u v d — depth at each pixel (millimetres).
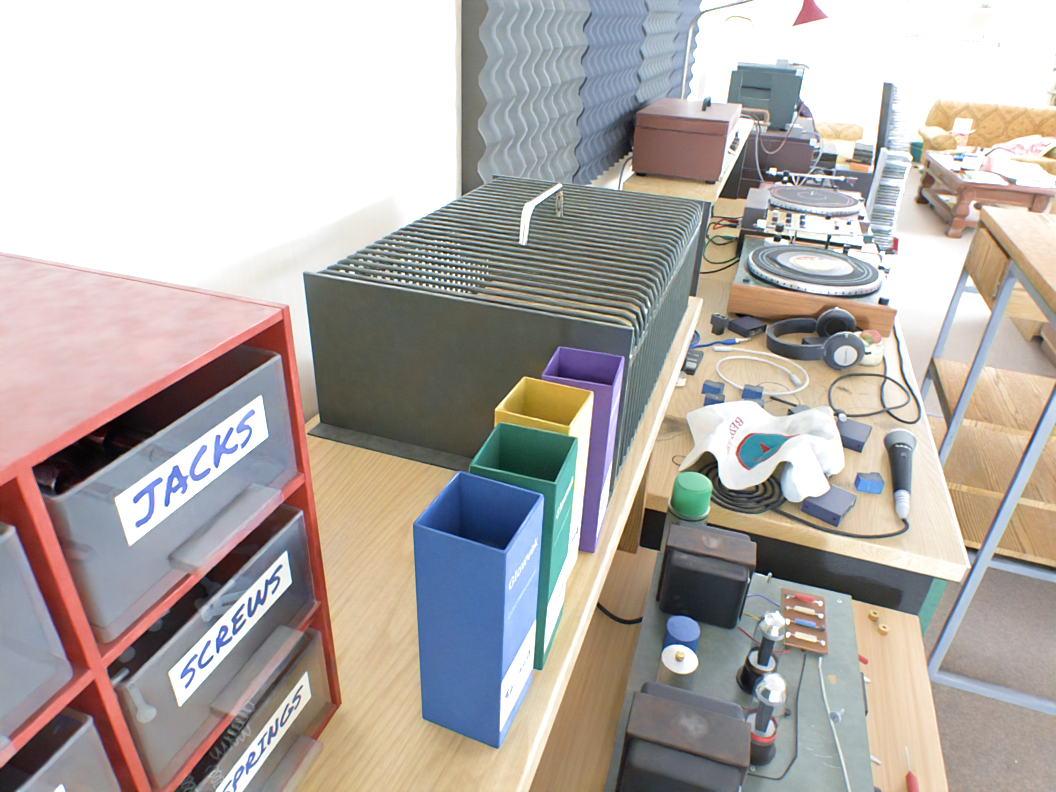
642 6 1579
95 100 397
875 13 7161
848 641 804
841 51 7408
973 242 2195
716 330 1560
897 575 982
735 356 1461
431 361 494
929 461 1156
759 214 1977
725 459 1081
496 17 831
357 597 399
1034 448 1453
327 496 478
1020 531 2246
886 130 4582
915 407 1316
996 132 7238
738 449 1150
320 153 606
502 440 350
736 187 2676
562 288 493
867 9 7168
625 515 487
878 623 921
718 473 1092
